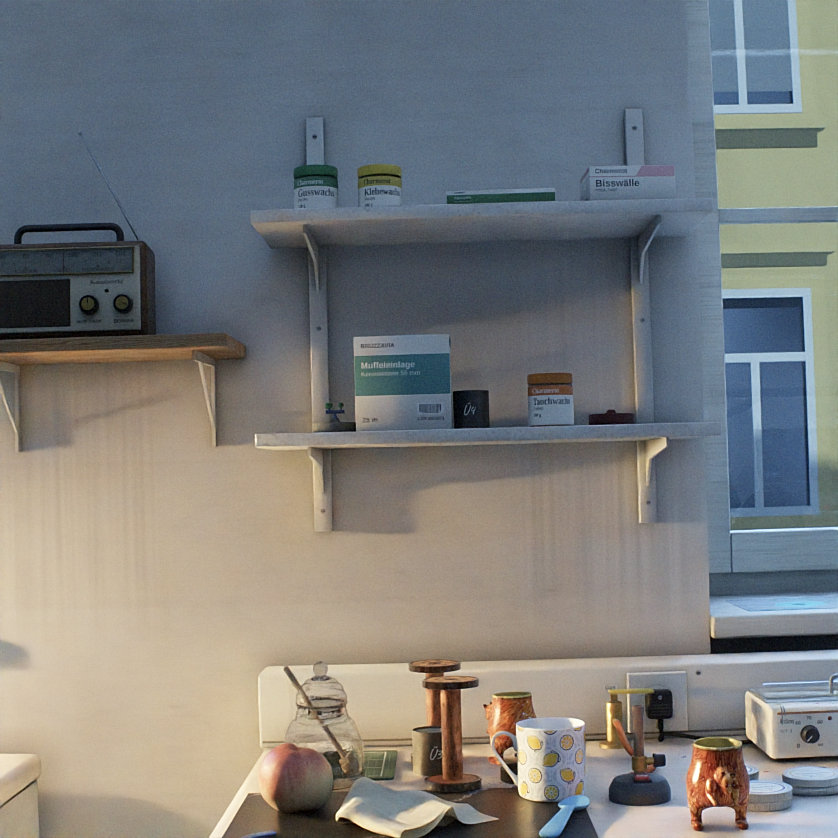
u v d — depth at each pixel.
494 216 1.873
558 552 2.081
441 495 2.088
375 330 2.098
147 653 2.087
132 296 1.965
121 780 2.081
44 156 2.116
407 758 1.875
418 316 2.097
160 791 2.079
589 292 2.094
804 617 2.055
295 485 2.092
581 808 1.535
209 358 2.047
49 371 2.105
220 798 2.077
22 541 2.096
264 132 2.112
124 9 2.122
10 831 1.904
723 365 2.383
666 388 2.087
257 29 2.117
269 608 2.086
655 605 2.076
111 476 2.097
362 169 1.964
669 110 2.102
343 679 1.966
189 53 2.118
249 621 2.086
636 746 1.599
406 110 2.109
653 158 2.100
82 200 2.113
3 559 2.096
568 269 2.096
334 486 2.091
